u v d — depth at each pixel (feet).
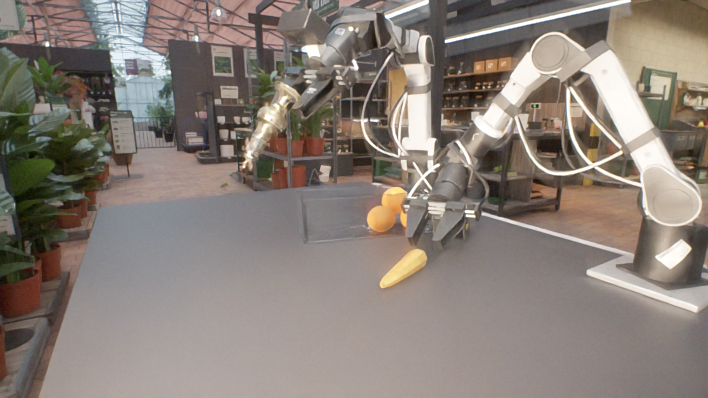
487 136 2.273
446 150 2.490
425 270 2.009
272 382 1.154
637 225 12.370
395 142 3.142
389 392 1.116
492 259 2.168
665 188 1.677
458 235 2.373
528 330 1.444
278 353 1.297
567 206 14.990
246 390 1.119
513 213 13.851
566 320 1.515
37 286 6.202
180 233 2.612
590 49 1.793
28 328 5.666
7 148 5.805
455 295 1.728
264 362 1.249
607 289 1.789
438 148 3.258
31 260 6.273
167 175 22.191
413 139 3.232
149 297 1.687
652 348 1.326
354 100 23.702
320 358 1.272
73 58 30.432
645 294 1.722
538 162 2.324
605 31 17.717
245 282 1.851
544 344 1.354
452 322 1.500
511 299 1.691
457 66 26.014
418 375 1.190
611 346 1.339
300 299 1.683
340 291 1.763
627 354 1.293
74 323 1.466
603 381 1.160
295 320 1.509
